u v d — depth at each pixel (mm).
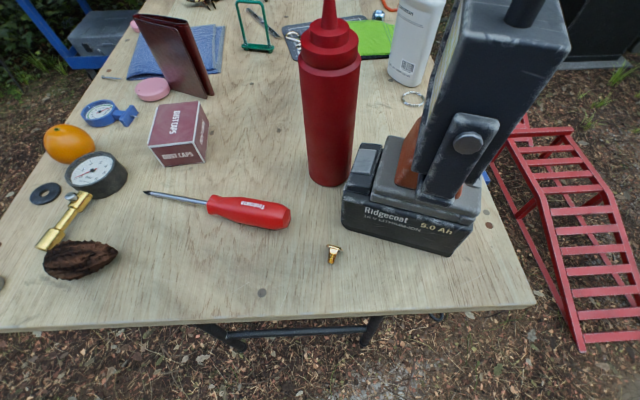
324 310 277
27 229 329
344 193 277
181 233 324
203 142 385
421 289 288
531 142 1511
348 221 306
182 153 362
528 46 113
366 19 585
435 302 281
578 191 1138
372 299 283
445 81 135
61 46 1589
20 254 312
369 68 496
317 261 305
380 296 284
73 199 322
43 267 275
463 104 141
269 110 438
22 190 359
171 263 305
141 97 443
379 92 459
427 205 248
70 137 350
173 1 643
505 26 118
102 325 278
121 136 410
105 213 340
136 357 985
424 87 465
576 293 1027
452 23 202
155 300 284
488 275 295
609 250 1067
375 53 506
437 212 251
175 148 353
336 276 296
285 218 297
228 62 509
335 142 291
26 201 350
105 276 298
